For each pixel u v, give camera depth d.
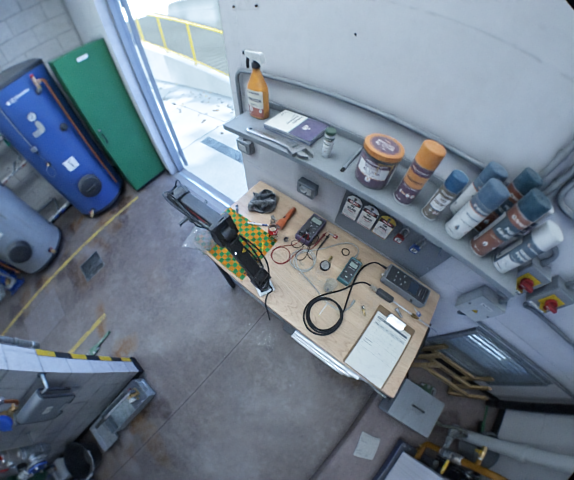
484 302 0.709
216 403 1.458
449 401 1.272
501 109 0.350
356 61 0.522
